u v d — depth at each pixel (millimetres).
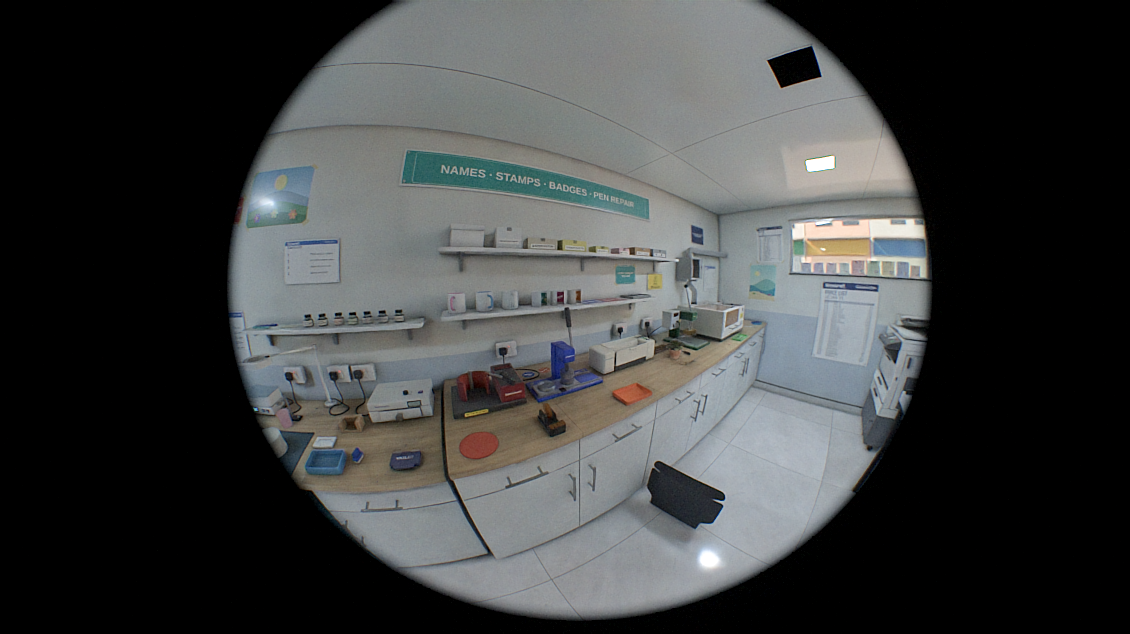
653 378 1049
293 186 497
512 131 978
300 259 566
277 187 438
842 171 846
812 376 1530
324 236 634
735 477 970
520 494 566
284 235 506
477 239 907
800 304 1701
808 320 1625
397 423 643
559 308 1113
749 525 588
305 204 554
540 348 1267
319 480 245
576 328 1397
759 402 1762
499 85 641
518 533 559
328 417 525
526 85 659
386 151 742
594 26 396
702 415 1165
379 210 770
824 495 522
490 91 668
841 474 585
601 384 1010
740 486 885
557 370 1017
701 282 2263
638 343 1331
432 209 906
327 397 600
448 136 894
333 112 476
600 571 506
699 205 2171
